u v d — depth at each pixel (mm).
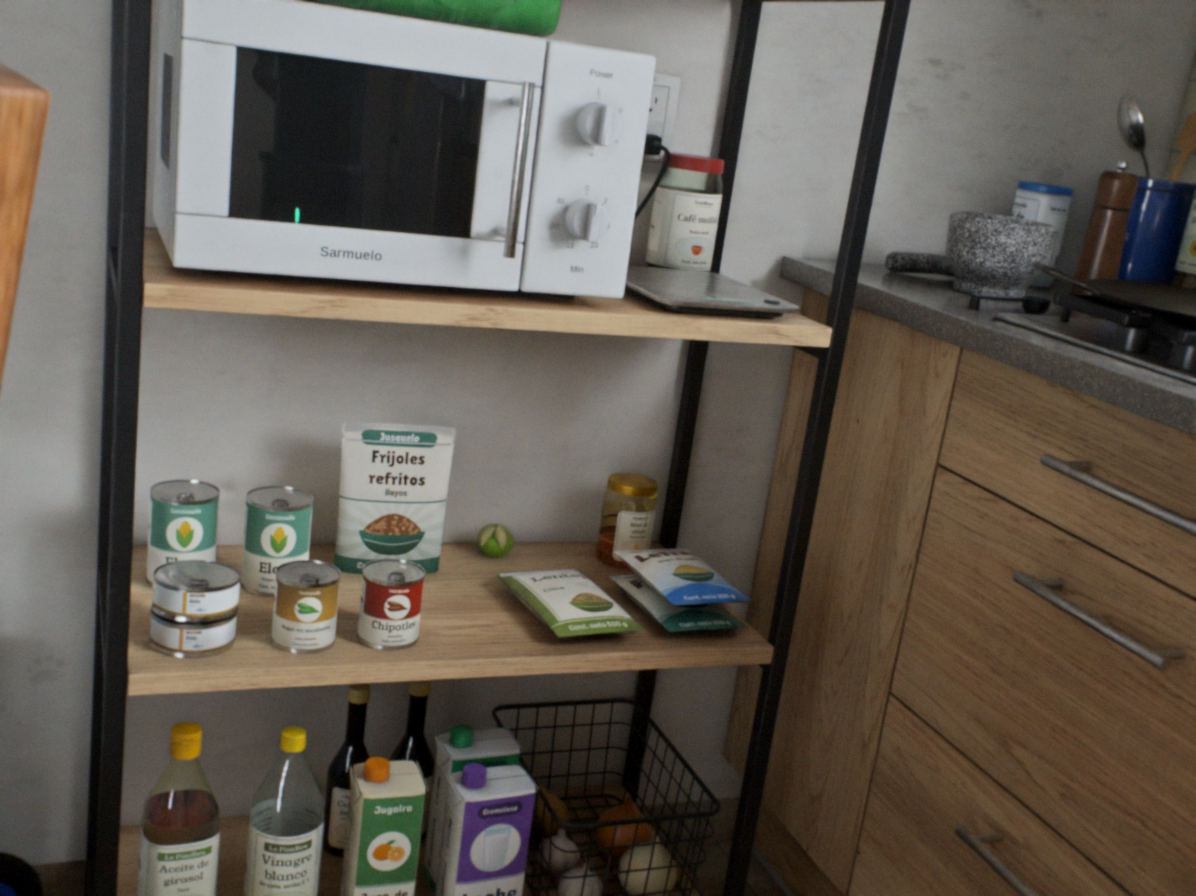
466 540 1733
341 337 1592
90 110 1420
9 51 1377
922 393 1547
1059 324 1427
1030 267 1593
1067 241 1938
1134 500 1184
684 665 1496
